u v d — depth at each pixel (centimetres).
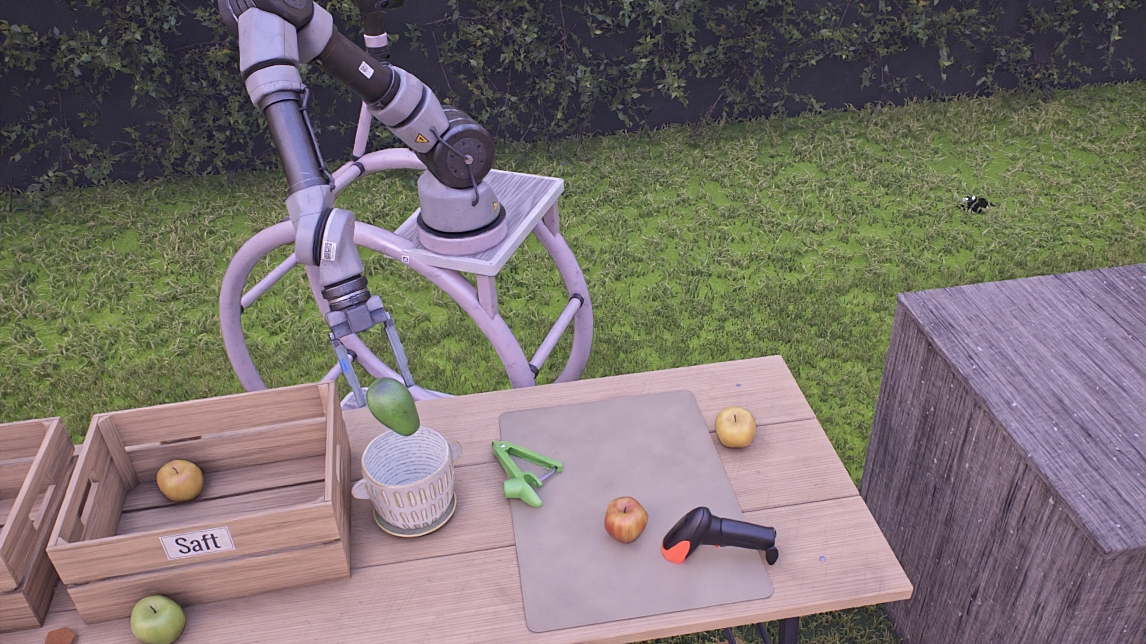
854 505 155.1
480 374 305.2
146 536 133.4
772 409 175.6
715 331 321.0
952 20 456.3
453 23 412.4
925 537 200.9
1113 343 181.1
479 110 445.0
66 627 139.5
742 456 165.6
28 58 400.2
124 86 413.1
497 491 160.8
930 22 447.5
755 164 427.0
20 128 408.1
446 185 173.3
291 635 138.2
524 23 398.6
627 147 450.1
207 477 165.4
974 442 176.1
